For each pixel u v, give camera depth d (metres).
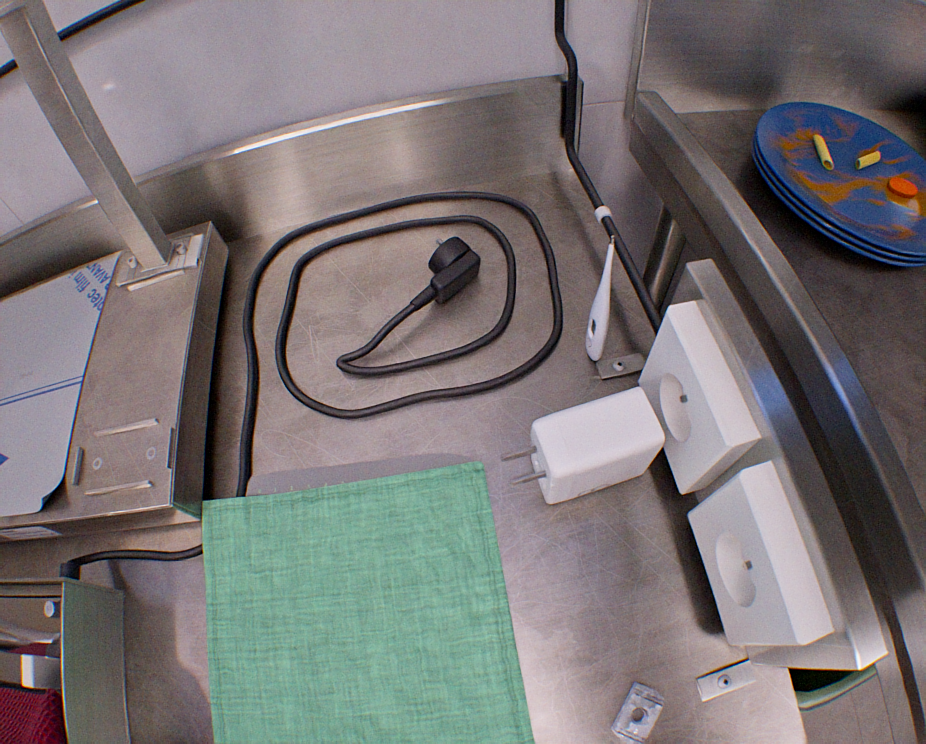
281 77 0.368
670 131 0.377
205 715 0.247
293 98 0.388
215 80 0.352
